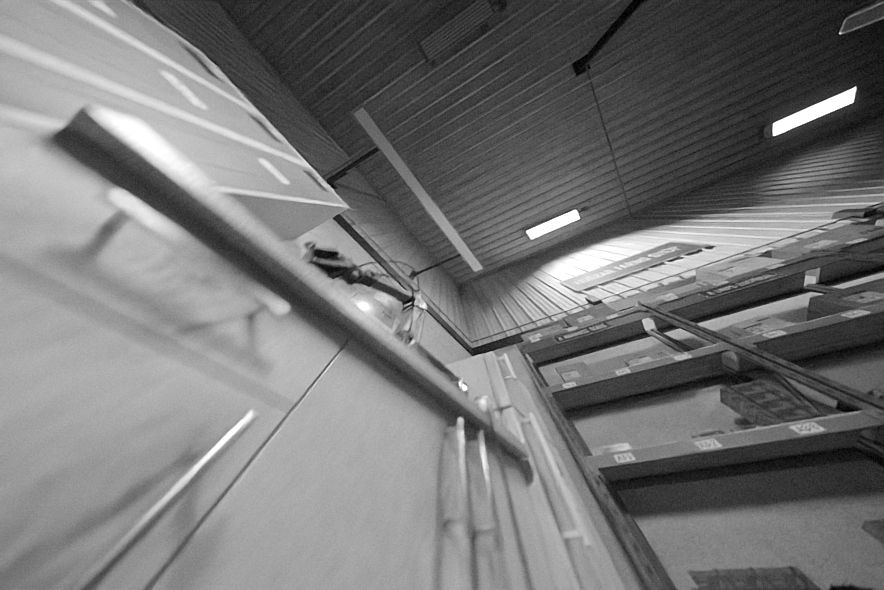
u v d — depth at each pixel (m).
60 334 0.135
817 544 0.802
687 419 1.277
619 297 2.488
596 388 1.432
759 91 3.481
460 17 2.971
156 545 0.119
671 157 3.981
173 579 0.117
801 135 3.770
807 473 0.943
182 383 0.165
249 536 0.147
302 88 3.534
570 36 3.189
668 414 1.337
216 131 0.574
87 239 0.171
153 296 0.182
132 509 0.120
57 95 0.316
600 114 3.573
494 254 5.049
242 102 0.815
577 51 3.272
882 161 2.550
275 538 0.155
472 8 2.927
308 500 0.183
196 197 0.240
